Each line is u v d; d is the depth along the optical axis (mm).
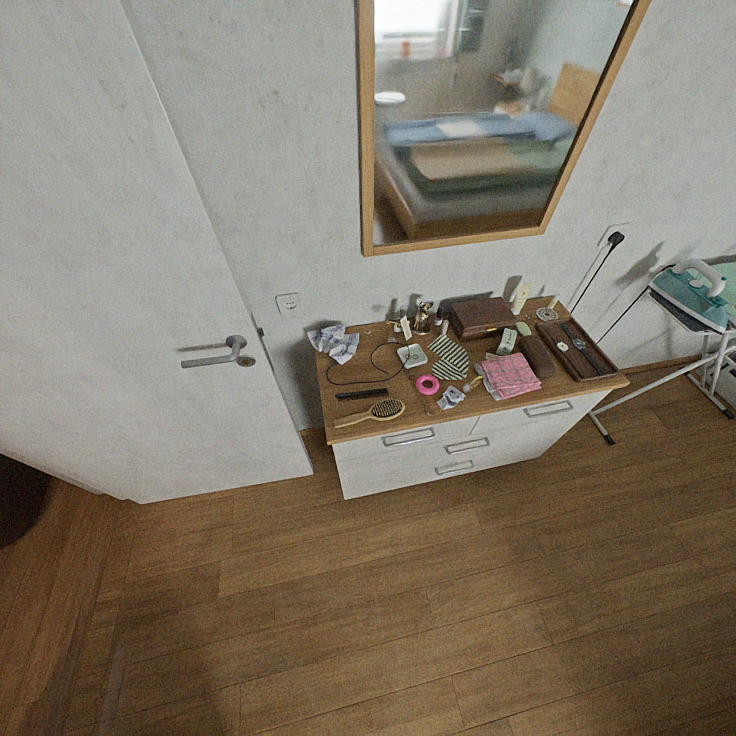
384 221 901
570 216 1032
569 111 779
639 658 1225
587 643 1253
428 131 749
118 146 478
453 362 1095
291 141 719
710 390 1839
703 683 1183
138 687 1187
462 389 1029
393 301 1161
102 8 376
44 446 1049
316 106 680
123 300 680
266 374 955
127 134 469
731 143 949
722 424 1825
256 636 1272
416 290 1143
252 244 886
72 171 492
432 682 1189
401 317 1132
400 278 1086
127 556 1445
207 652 1244
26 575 1404
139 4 530
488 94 717
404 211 890
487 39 644
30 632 1286
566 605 1325
